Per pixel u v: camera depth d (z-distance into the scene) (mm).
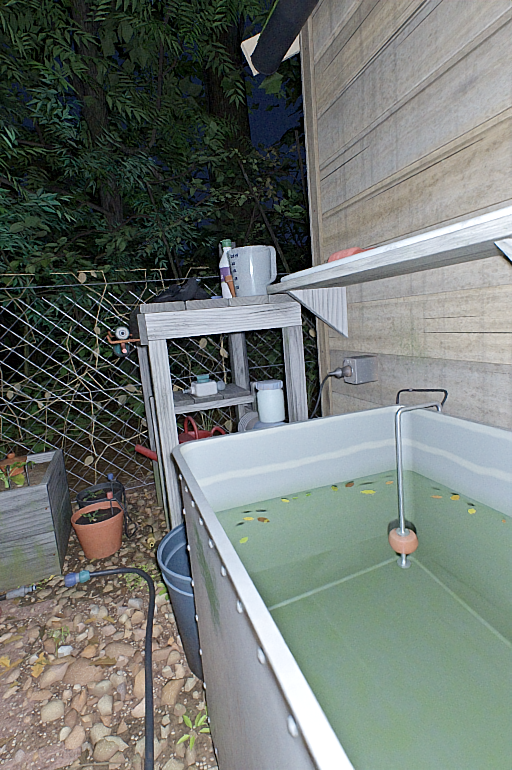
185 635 844
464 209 662
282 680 219
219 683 514
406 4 728
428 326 769
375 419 772
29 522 1225
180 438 1596
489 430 610
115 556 1366
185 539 994
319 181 1062
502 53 578
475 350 678
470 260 645
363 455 773
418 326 794
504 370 640
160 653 948
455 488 690
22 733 797
